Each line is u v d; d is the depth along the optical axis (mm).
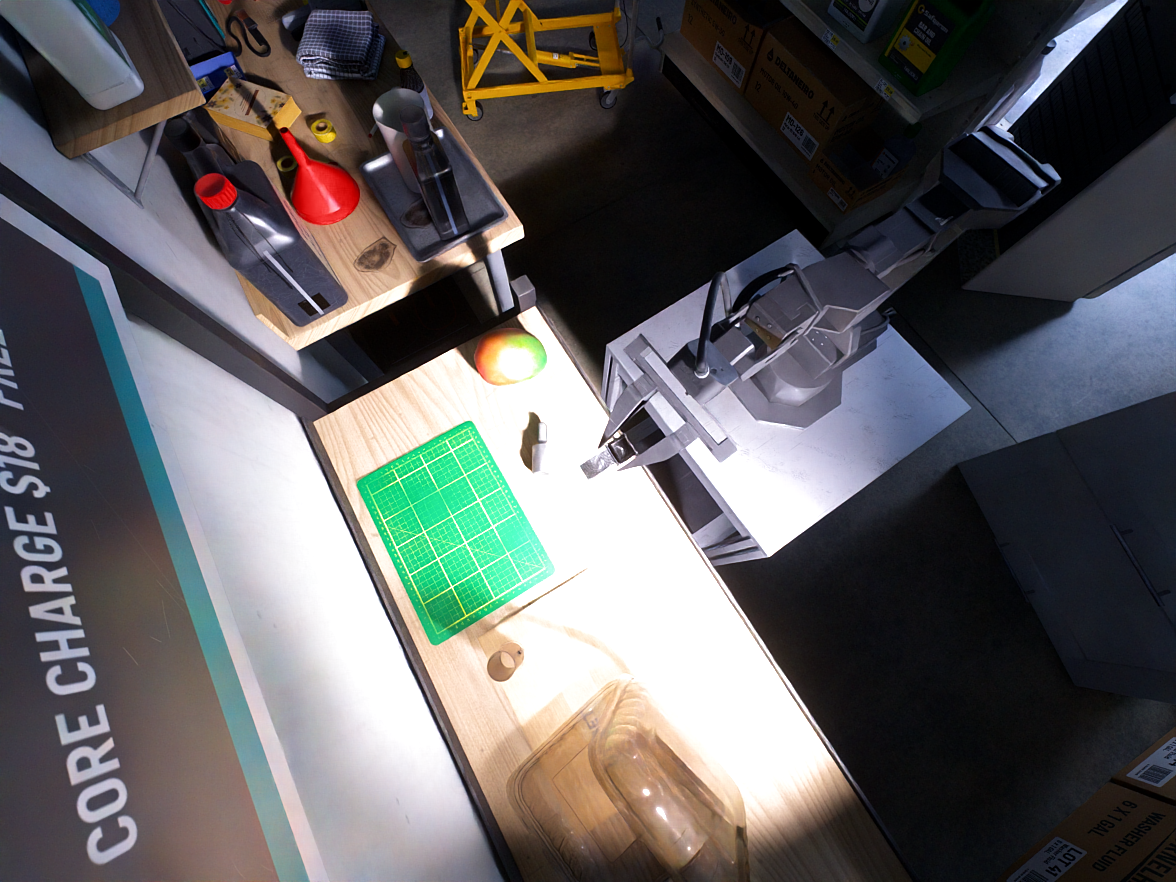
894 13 1506
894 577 1660
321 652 520
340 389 1230
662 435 1562
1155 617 1279
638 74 2363
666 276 2027
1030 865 1387
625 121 2278
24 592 236
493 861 633
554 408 849
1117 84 1434
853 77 1757
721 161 2198
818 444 870
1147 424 1186
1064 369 1872
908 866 639
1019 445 1517
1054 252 1724
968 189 488
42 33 498
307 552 610
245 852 271
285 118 1150
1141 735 1510
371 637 650
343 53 1151
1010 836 1441
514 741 700
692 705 709
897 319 1948
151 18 622
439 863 515
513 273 2045
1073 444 1363
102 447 332
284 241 825
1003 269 1837
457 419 846
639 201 2141
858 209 1908
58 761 212
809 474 854
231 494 521
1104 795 1445
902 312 1957
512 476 815
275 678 431
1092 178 1470
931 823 1454
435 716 706
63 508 280
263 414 709
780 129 2004
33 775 201
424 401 857
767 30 1853
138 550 314
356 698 536
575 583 758
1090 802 1450
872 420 881
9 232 359
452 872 529
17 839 186
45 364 324
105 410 354
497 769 690
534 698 712
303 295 938
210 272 816
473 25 2241
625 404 493
